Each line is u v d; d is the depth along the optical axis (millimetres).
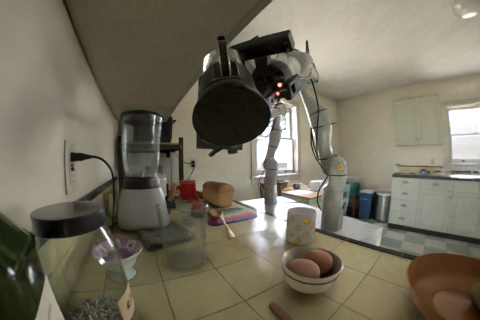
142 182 493
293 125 2748
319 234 455
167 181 1230
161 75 474
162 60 391
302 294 228
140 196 480
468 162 1384
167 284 256
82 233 108
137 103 701
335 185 652
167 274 286
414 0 689
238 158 2163
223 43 150
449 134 1619
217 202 783
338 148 3537
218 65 183
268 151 1233
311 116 681
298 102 2731
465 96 1311
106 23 221
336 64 2036
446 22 723
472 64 1009
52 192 207
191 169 1857
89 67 350
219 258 357
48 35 138
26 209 132
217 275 294
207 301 223
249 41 266
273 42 237
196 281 272
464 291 110
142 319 170
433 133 1699
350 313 167
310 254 259
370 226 651
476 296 84
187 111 1814
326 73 2343
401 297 161
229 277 288
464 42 806
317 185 1956
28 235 52
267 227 541
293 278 216
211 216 656
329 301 201
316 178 3065
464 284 117
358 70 2075
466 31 689
